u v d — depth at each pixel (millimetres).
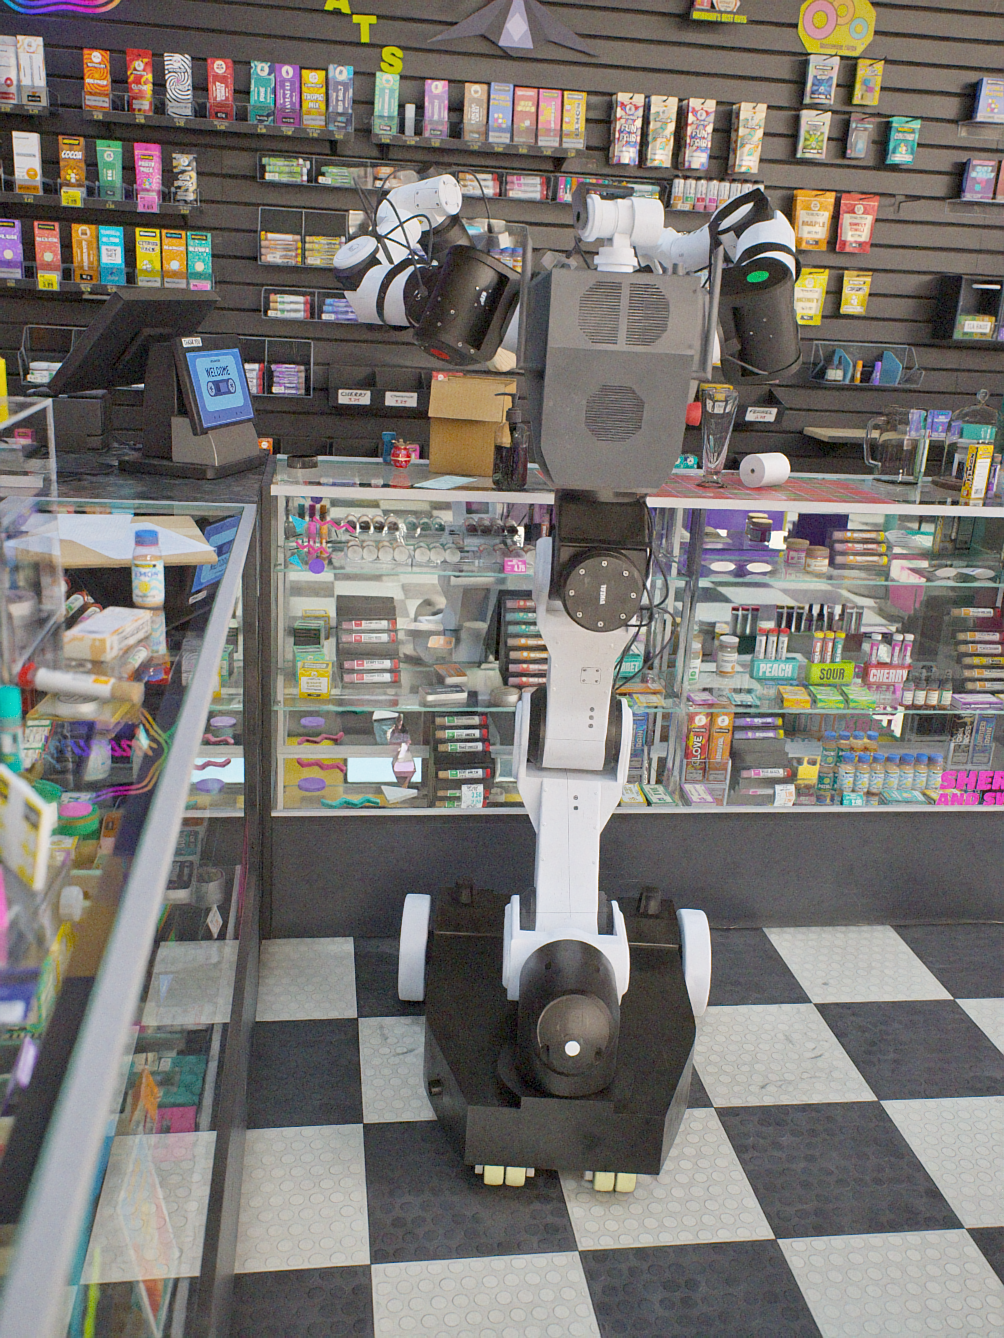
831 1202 1909
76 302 3717
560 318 1625
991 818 2708
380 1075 2142
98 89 3405
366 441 3961
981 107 3856
